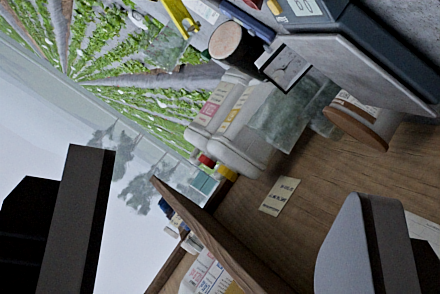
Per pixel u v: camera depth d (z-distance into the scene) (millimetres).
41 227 102
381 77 992
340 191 1488
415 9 888
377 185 1361
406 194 1247
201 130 2015
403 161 1330
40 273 92
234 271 1105
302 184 1695
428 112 1008
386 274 104
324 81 1546
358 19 968
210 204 2181
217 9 1558
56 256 94
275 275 1419
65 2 12181
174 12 1494
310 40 1046
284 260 1519
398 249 107
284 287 1265
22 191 105
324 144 1730
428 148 1279
